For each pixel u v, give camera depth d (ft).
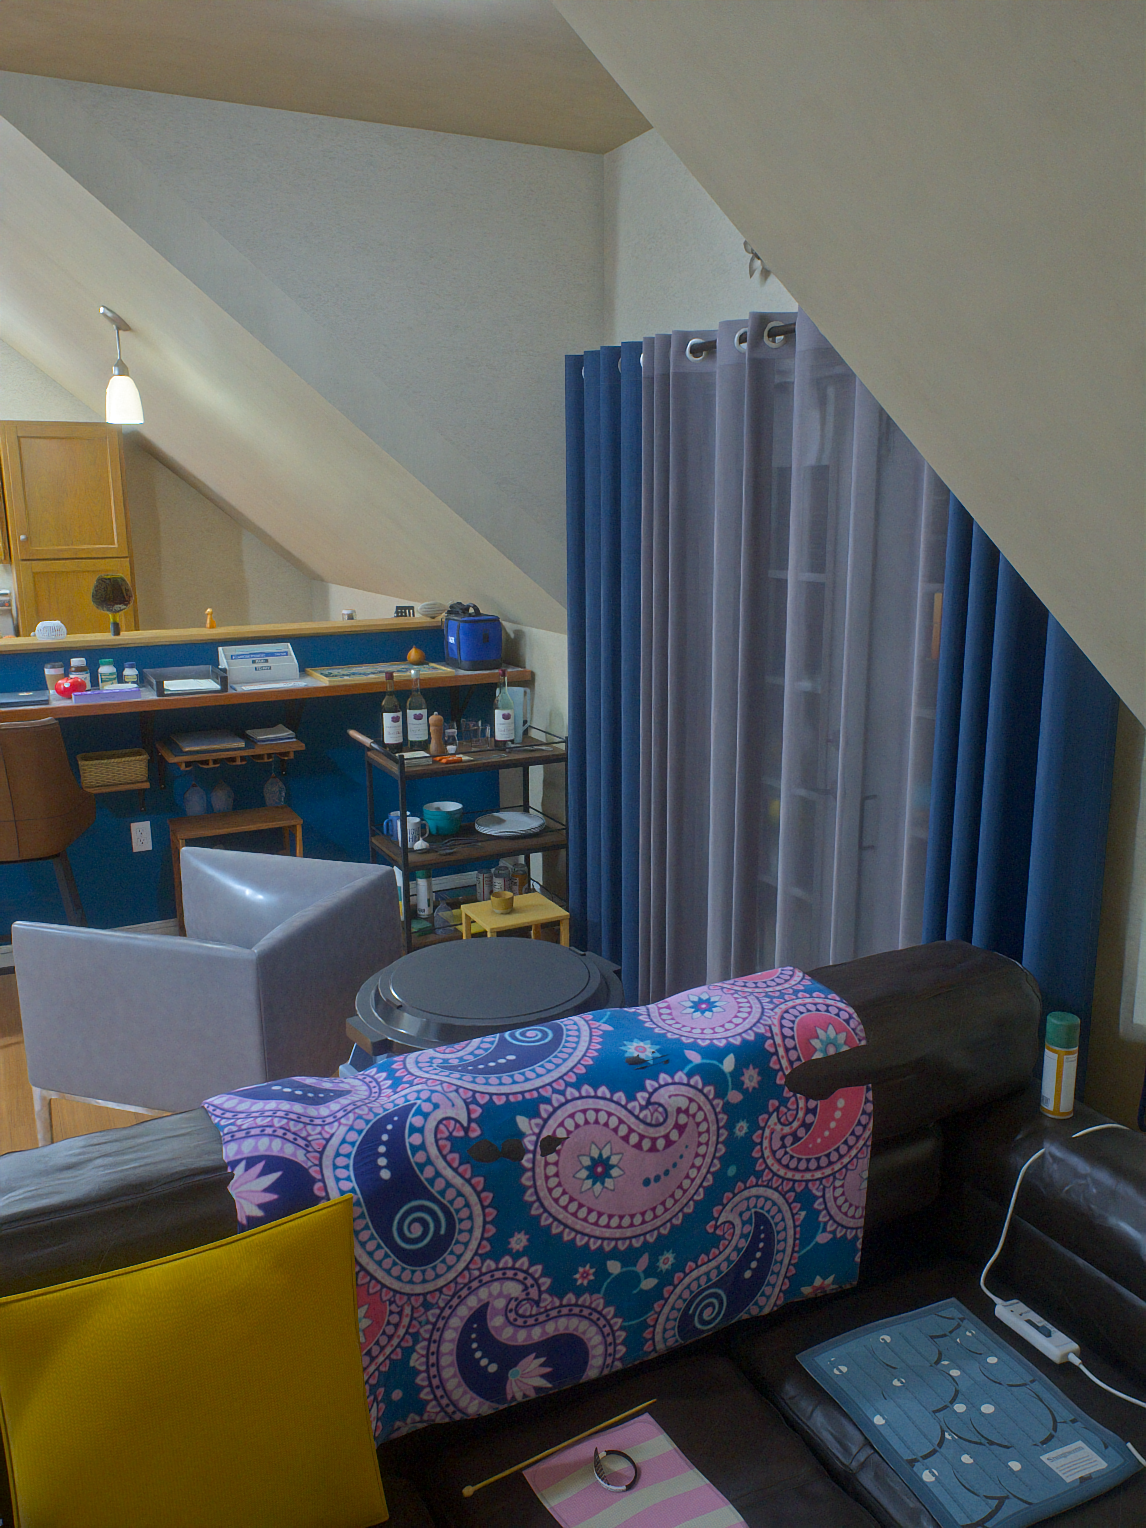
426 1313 5.203
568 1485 5.090
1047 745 7.418
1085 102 3.565
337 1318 4.755
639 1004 12.681
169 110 10.674
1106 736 7.374
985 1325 6.024
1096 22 3.318
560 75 10.249
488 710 16.776
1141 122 3.509
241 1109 5.214
